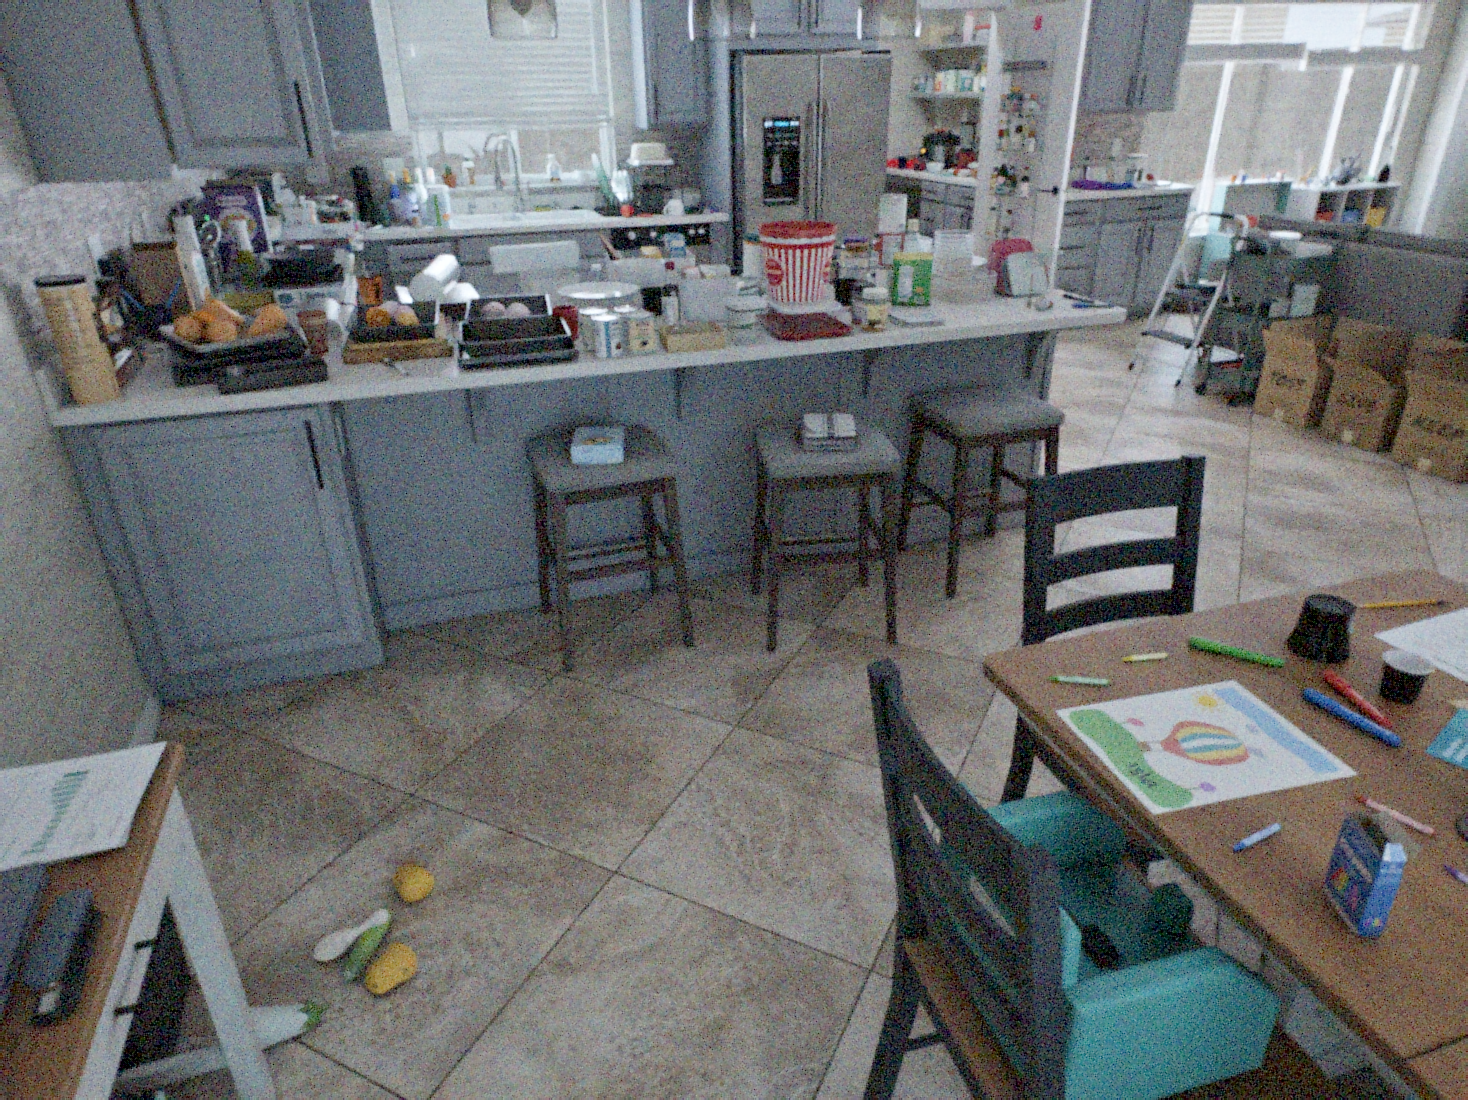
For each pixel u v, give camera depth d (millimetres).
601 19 5785
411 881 2075
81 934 1077
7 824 1244
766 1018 1828
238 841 2286
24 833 1228
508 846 2252
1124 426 4935
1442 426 4185
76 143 2517
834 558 2923
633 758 2540
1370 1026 947
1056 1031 1018
